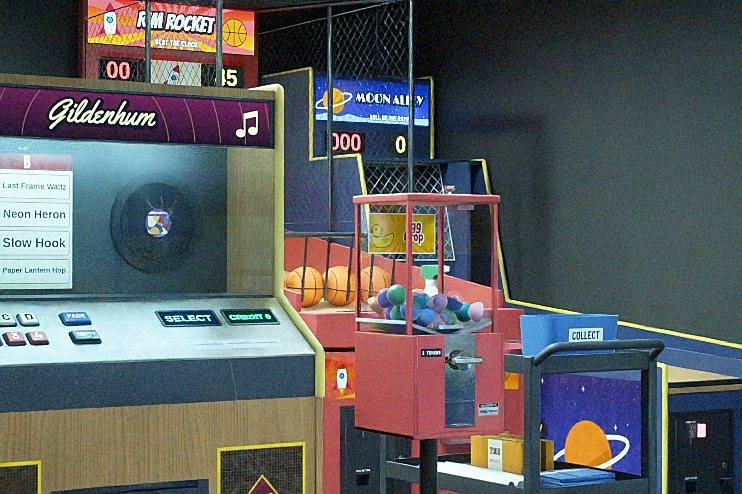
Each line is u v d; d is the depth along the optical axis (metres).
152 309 3.174
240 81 8.241
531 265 7.713
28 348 2.931
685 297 6.820
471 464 4.822
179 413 3.056
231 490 3.116
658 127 6.967
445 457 4.919
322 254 7.704
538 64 7.675
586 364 4.292
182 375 3.060
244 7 8.257
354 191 7.592
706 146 6.719
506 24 7.890
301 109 8.021
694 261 6.775
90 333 3.020
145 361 3.018
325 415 5.904
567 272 7.484
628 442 5.953
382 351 3.775
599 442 6.092
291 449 3.189
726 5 6.624
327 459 5.908
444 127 8.334
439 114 8.373
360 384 3.856
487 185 7.936
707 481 5.917
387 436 4.774
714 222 6.677
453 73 8.268
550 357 4.225
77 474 2.944
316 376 3.215
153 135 3.215
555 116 7.565
